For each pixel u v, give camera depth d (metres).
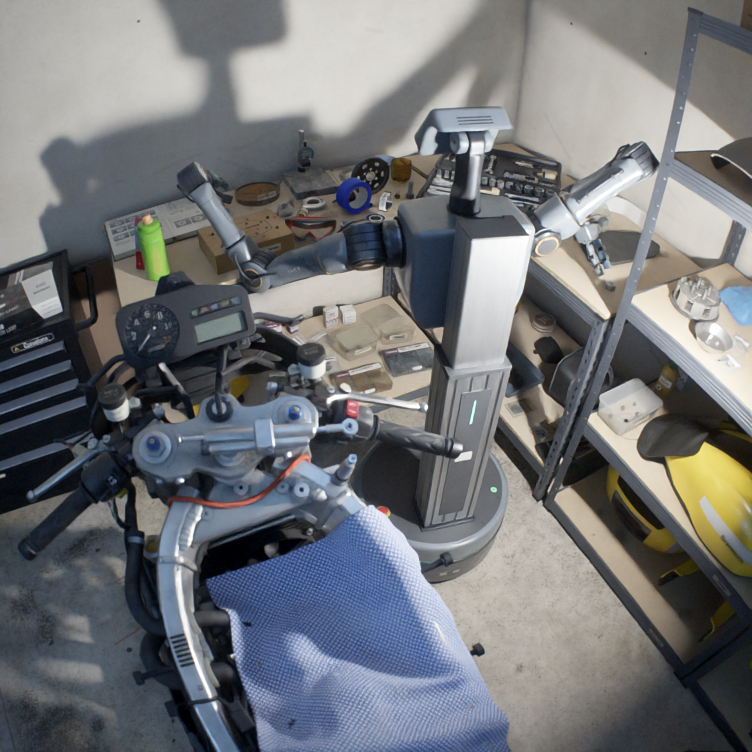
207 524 0.822
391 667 0.792
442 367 1.362
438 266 1.264
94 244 1.936
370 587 0.854
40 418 1.662
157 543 0.895
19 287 1.575
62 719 1.410
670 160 1.168
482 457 1.594
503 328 1.290
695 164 1.147
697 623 1.661
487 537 1.797
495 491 1.885
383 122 2.193
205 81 1.756
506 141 2.532
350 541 0.867
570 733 1.477
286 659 0.776
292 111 1.988
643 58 1.687
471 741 0.702
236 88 1.828
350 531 0.861
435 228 1.218
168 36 1.582
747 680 1.459
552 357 2.459
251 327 0.933
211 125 1.877
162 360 0.882
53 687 1.491
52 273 1.732
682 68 1.022
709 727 1.411
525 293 2.859
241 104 1.878
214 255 1.600
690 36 0.959
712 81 1.466
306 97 1.975
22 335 1.483
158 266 1.586
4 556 1.841
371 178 2.113
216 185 1.486
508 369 1.361
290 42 1.799
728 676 1.487
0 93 1.393
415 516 1.813
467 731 0.694
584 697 1.569
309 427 0.798
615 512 2.015
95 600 1.769
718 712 1.392
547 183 2.153
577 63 1.988
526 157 2.295
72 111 1.582
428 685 0.740
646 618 1.701
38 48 1.371
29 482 1.821
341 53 1.914
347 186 1.849
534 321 2.612
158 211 1.905
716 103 1.492
